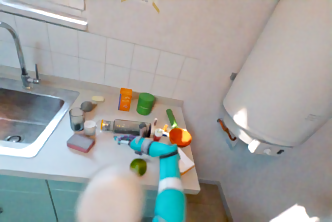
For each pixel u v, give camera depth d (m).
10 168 0.591
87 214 0.194
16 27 0.868
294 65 0.619
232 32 0.915
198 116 1.264
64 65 0.995
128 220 0.198
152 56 0.975
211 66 1.029
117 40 0.918
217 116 1.268
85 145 0.706
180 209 0.397
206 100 1.179
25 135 0.960
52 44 0.922
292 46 0.612
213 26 0.895
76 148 0.704
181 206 0.403
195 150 1.498
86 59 0.976
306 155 1.002
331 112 0.670
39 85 0.993
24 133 0.969
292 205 1.029
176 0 0.821
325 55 0.561
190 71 1.037
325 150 0.912
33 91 0.939
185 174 0.748
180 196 0.416
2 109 0.978
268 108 0.718
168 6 0.836
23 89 0.932
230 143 1.363
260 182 1.290
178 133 0.914
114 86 1.086
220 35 0.923
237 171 1.564
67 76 1.037
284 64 0.641
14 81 0.968
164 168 0.504
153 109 1.085
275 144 0.795
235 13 0.861
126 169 0.242
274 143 0.779
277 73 0.664
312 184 0.944
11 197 0.779
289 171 1.085
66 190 0.757
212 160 1.591
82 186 0.737
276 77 0.669
